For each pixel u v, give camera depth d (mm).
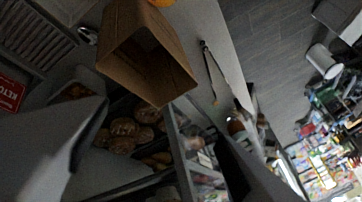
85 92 492
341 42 2196
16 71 351
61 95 477
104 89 471
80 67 425
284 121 3947
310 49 2094
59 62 398
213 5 411
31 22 309
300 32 1856
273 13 1577
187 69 312
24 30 315
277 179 60
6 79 320
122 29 243
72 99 502
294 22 1721
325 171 4365
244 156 69
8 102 306
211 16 434
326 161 5461
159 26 293
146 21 228
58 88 409
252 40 1783
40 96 475
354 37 1501
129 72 326
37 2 272
